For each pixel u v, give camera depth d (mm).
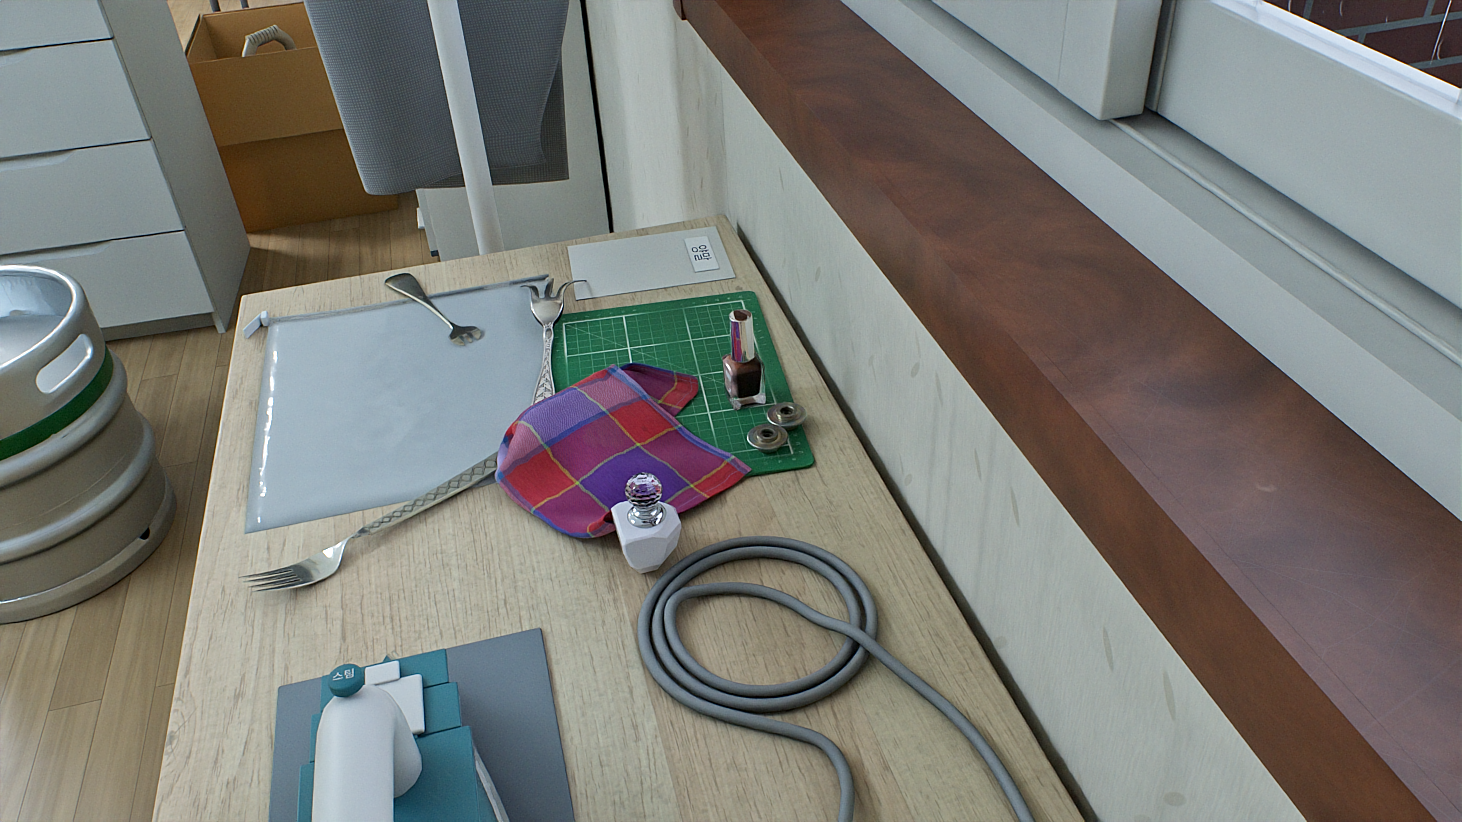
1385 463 444
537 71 1098
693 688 619
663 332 917
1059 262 583
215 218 2581
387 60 1060
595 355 896
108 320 2423
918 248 622
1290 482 438
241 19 2983
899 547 706
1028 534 573
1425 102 463
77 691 1699
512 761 590
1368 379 453
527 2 1062
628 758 591
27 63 2102
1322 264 504
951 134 720
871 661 634
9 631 1807
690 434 804
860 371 798
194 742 615
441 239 2080
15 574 1772
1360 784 349
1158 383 494
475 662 646
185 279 2405
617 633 662
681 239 1048
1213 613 410
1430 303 478
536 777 581
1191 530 419
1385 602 386
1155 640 470
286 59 2686
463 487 769
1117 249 591
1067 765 582
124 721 1648
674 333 915
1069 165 645
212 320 2536
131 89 2167
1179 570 426
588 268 1014
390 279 1014
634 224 1854
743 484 763
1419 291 486
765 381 854
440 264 1037
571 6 1902
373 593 699
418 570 714
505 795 574
